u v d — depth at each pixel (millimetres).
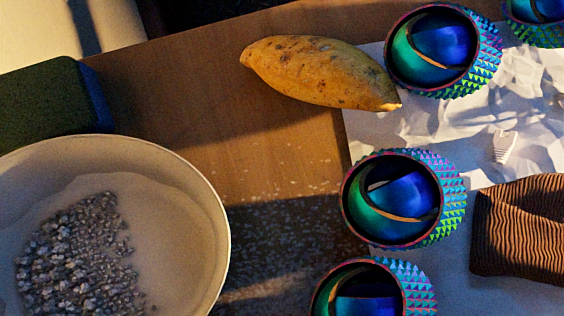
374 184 597
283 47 589
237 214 592
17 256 575
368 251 582
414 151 557
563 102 606
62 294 572
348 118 614
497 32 597
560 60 626
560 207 583
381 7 644
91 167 577
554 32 583
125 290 571
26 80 595
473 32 584
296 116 616
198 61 632
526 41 609
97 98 606
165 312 567
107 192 592
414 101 617
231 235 587
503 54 629
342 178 600
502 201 588
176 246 582
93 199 594
